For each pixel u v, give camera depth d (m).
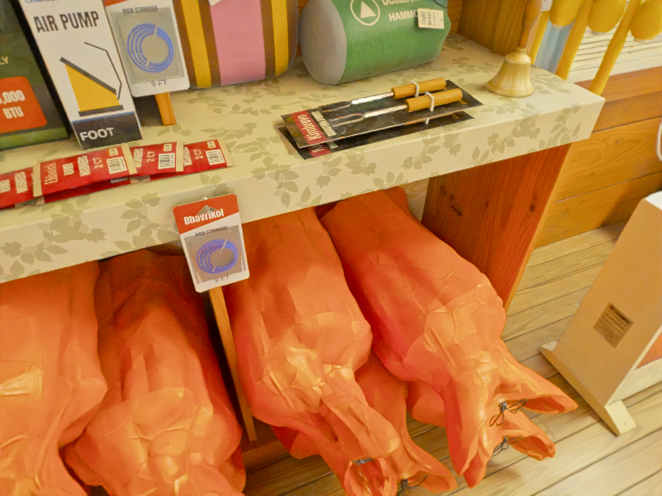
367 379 0.949
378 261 0.950
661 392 1.352
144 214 0.564
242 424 1.171
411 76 0.845
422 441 1.239
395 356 0.910
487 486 1.152
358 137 0.666
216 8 0.705
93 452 0.679
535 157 0.920
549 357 1.427
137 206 0.553
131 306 0.855
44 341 0.573
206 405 0.772
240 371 0.887
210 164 0.600
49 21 0.528
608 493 1.140
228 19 0.722
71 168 0.564
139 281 0.905
